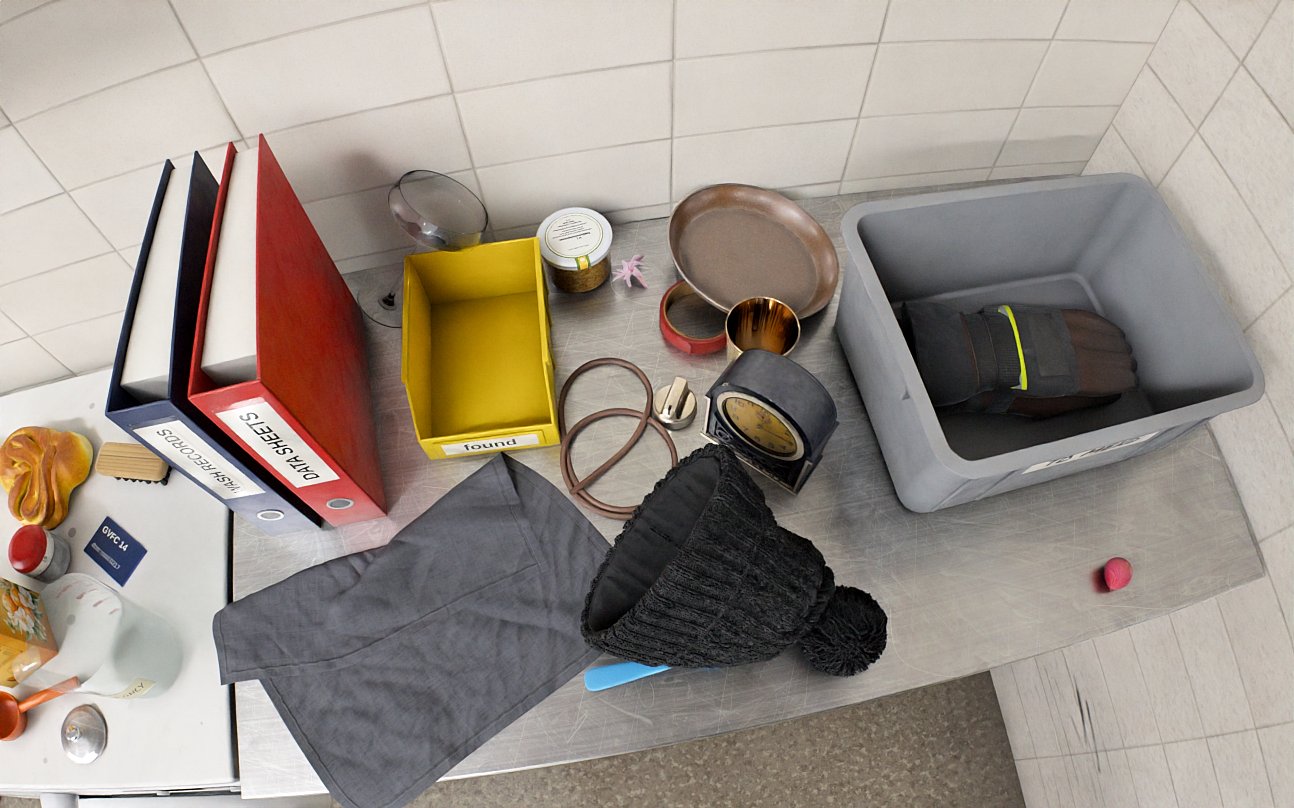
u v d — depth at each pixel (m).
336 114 0.708
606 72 0.733
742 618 0.637
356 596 0.732
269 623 0.737
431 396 0.845
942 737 1.508
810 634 0.672
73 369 0.965
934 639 0.727
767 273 0.890
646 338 0.876
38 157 0.640
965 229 0.788
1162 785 0.973
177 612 0.794
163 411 0.523
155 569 0.816
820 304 0.861
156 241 0.589
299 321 0.641
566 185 0.871
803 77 0.779
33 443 0.841
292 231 0.673
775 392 0.681
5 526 0.837
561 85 0.738
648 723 0.701
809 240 0.922
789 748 1.511
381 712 0.704
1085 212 0.800
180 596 0.802
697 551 0.593
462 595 0.751
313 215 0.827
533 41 0.682
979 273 0.868
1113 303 0.858
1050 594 0.742
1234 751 0.813
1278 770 0.727
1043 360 0.758
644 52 0.718
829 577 0.677
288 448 0.613
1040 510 0.781
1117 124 0.889
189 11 0.559
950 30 0.739
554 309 0.895
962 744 1.499
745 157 0.880
